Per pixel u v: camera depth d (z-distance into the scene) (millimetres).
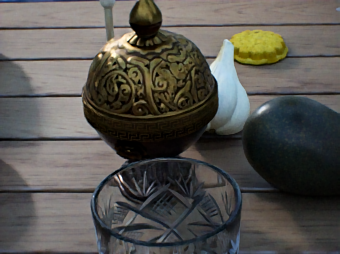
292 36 831
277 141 566
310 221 578
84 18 890
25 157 662
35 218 593
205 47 818
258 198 603
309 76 758
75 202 608
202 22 869
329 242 558
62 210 600
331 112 577
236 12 887
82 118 711
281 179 575
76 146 673
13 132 696
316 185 574
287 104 575
